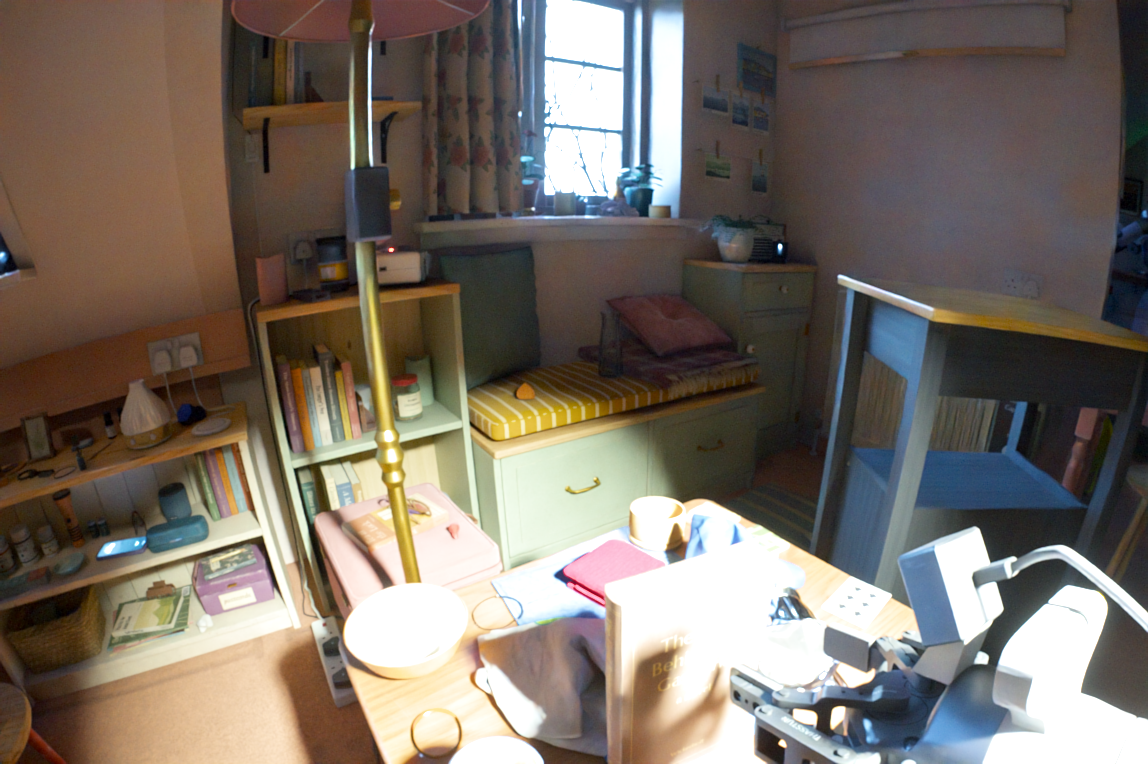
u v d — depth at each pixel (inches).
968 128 62.83
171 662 45.14
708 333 78.76
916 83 66.46
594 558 29.18
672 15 72.14
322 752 39.28
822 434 98.84
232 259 43.55
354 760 39.08
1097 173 50.51
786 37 80.90
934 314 24.16
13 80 16.21
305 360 52.84
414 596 25.58
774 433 94.67
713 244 89.72
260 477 54.61
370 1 20.40
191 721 39.22
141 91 24.32
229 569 50.15
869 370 83.62
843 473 40.99
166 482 49.01
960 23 56.34
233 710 41.52
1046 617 6.98
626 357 75.15
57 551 39.66
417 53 52.77
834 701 9.71
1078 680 7.14
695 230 86.45
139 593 49.41
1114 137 46.93
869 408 85.49
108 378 42.45
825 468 42.14
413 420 59.58
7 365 34.14
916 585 8.66
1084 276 56.17
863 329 36.76
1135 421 26.82
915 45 62.98
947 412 74.32
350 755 39.48
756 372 78.12
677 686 16.79
